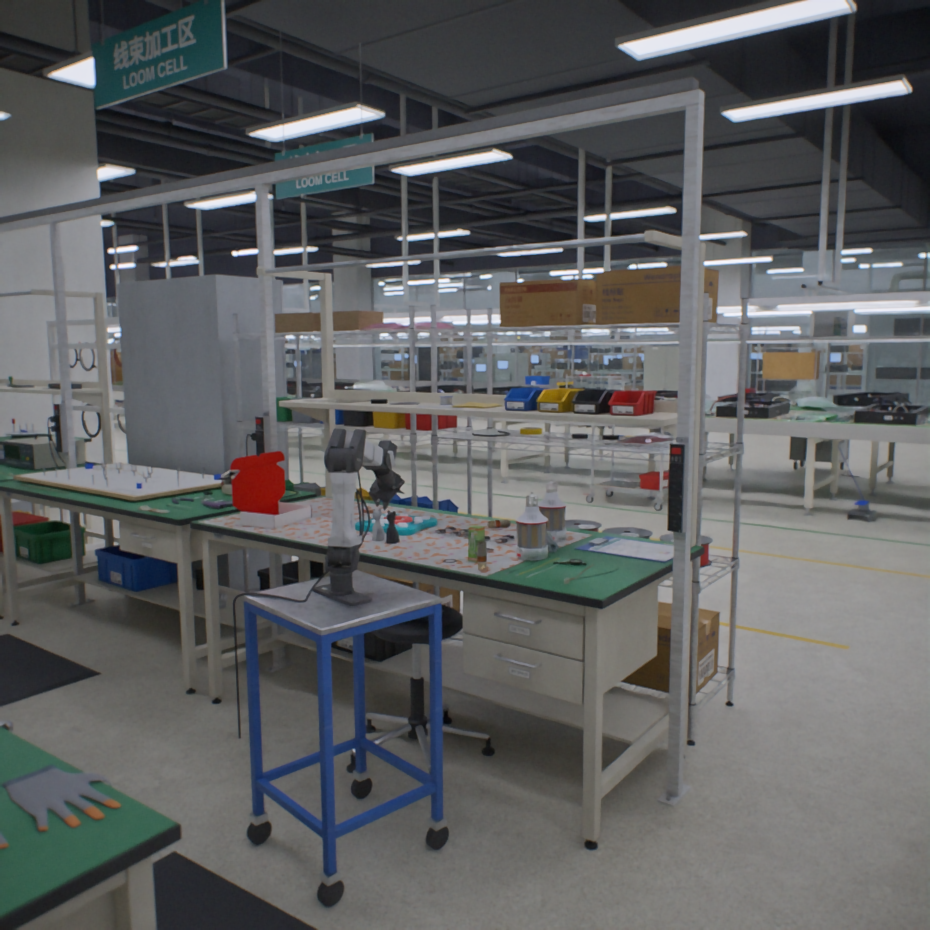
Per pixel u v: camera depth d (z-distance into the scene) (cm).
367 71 746.9
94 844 113.7
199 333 439.2
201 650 349.7
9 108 710.4
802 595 481.2
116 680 362.6
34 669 373.0
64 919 113.2
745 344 314.2
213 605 332.2
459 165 782.4
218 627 334.9
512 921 208.5
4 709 333.8
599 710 233.0
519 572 251.0
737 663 378.1
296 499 382.3
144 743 304.2
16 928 100.7
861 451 1144.2
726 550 589.2
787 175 923.9
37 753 139.6
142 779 278.6
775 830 247.1
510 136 273.6
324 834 212.1
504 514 722.0
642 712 283.3
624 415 267.8
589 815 236.5
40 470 472.5
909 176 1190.9
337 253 1985.8
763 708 330.8
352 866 231.1
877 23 1017.9
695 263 243.0
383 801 264.2
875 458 798.4
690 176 240.1
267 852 237.7
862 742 301.8
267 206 349.6
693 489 278.5
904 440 657.4
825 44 1054.3
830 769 282.7
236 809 260.1
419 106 1323.7
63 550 494.8
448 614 291.3
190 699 342.4
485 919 209.3
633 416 266.1
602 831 247.1
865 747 298.1
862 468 983.8
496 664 250.8
